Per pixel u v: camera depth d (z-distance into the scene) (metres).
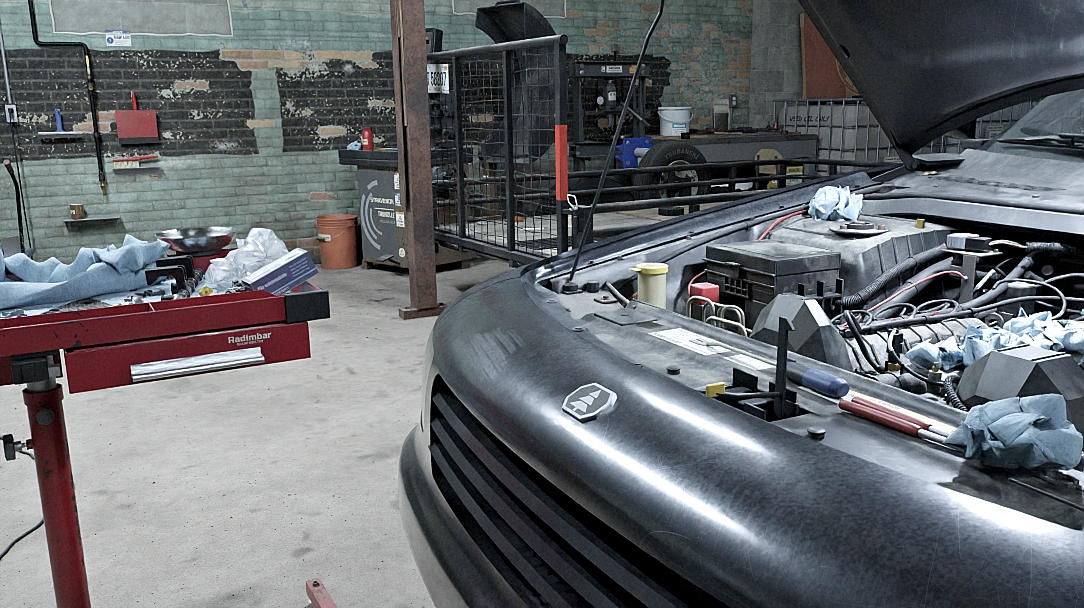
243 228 6.445
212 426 3.308
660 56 7.716
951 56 1.915
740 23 8.020
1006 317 1.684
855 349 1.435
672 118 7.238
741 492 0.817
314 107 6.511
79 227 5.977
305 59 6.419
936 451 0.968
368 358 4.169
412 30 4.624
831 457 0.832
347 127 6.642
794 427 1.068
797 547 0.743
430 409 1.484
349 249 6.508
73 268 1.553
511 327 1.383
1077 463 0.863
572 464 0.985
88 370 1.222
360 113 6.664
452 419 1.360
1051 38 1.722
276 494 2.713
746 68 8.141
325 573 2.247
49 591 2.185
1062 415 0.905
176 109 6.105
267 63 6.308
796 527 0.758
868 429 1.043
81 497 2.717
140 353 1.251
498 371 1.246
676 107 7.200
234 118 6.282
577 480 0.966
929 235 1.894
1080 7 1.624
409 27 4.614
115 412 3.481
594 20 7.373
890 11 1.939
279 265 1.430
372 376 3.888
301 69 6.421
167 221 6.211
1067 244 1.831
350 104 6.619
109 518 2.573
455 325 1.531
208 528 2.500
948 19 1.856
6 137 5.695
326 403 3.543
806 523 0.757
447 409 1.397
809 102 7.913
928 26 1.906
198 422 3.353
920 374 1.310
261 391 3.708
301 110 6.471
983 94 1.920
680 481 0.865
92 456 3.039
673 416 0.964
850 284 1.825
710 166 6.299
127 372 1.247
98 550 2.386
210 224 6.341
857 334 1.402
